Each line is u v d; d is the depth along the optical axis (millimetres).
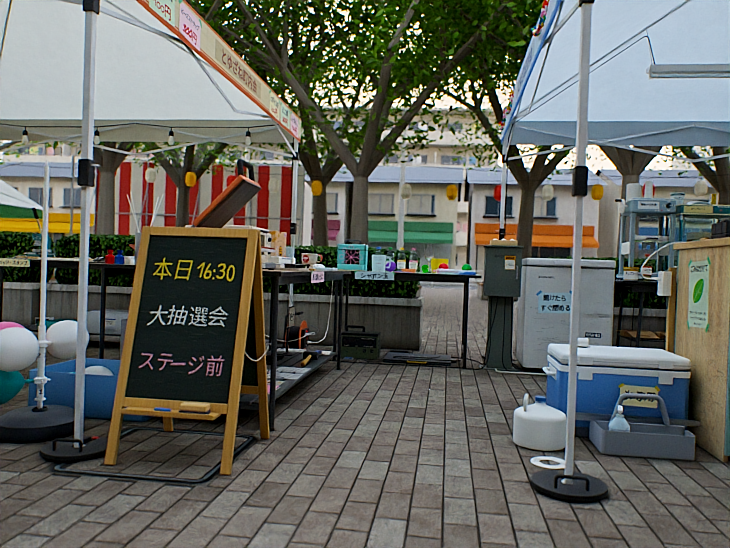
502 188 4924
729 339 2348
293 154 5121
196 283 2203
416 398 3336
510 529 1677
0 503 1733
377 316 5341
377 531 1635
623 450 2391
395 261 5379
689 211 4336
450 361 4565
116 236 5813
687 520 1782
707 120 4739
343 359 4656
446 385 3745
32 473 1981
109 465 2083
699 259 2653
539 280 4288
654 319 5027
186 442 2378
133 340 2178
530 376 4175
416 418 2888
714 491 2034
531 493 1958
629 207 4421
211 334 2149
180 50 4538
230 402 2075
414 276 4498
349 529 1642
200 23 3063
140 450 2258
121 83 4878
